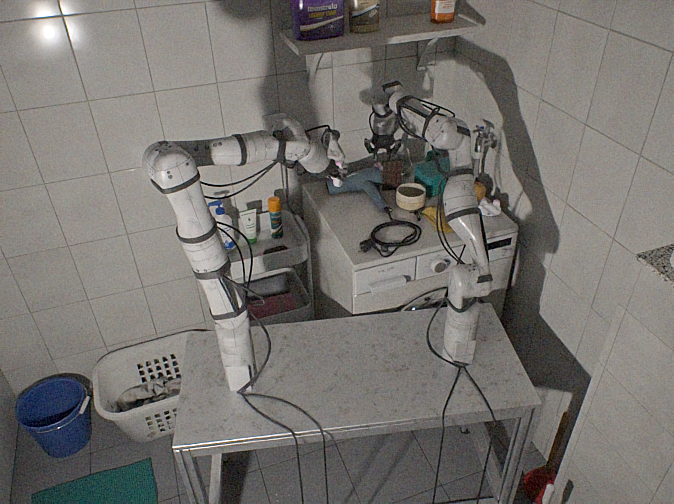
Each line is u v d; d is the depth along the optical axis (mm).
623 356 1392
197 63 1829
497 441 2222
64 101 1754
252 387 1619
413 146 2301
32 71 1678
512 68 1817
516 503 2016
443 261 1847
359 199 2070
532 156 1819
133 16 1691
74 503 2041
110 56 1729
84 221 1993
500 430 2262
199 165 1288
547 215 1814
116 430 2296
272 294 2285
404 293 1901
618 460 1497
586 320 1747
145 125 1881
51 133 1793
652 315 1275
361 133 2183
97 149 1870
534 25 1674
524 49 1741
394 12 1962
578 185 1647
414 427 1549
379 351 1722
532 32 1689
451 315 1580
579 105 1572
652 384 1321
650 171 1393
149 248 2141
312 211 2101
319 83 2011
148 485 2089
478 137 1974
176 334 2378
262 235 2197
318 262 2192
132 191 1993
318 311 2395
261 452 2202
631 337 1352
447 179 1632
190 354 1727
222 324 1441
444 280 1934
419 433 2259
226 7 1766
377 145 2013
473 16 1958
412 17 1955
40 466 2170
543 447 2146
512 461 1710
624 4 1357
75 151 1849
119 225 2047
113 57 1733
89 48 1697
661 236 1405
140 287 2223
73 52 1690
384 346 1739
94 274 2122
